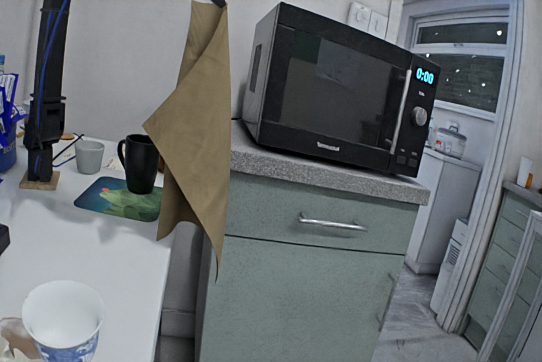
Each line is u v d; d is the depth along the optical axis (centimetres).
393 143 74.4
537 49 144.5
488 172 162.1
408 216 85.6
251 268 78.3
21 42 85.8
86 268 40.4
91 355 22.3
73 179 64.9
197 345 94.7
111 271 41.8
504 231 154.8
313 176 72.6
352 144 76.6
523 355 117.2
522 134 154.8
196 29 47.0
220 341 81.8
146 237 52.9
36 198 52.1
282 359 88.1
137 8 99.8
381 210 82.8
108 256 44.7
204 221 51.1
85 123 104.8
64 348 19.1
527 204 139.9
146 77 106.3
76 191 60.3
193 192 50.0
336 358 93.0
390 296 86.1
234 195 72.6
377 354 151.8
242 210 73.9
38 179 56.0
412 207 85.1
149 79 106.7
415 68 75.4
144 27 102.0
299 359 89.6
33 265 36.2
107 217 54.9
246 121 93.0
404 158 80.6
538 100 153.3
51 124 54.4
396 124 73.7
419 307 201.3
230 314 80.3
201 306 92.1
